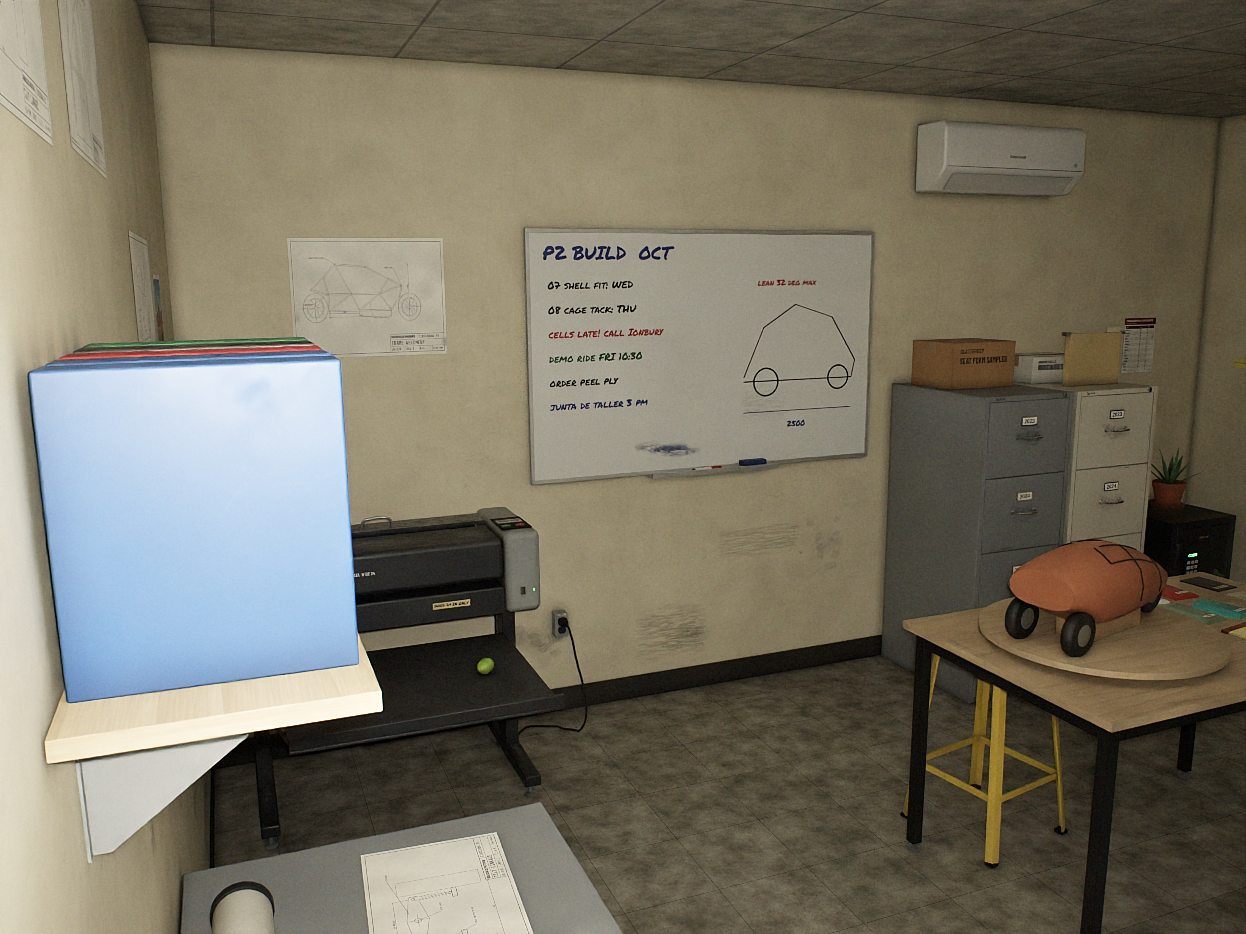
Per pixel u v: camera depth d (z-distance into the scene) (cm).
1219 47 350.6
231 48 339.4
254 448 88.5
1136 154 493.6
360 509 381.9
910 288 457.3
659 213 406.4
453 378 386.7
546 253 390.5
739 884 302.8
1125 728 238.4
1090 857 249.5
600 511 418.9
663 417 420.8
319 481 91.0
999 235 470.8
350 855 203.0
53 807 82.1
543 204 388.3
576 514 415.1
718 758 382.9
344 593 93.5
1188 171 508.2
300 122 351.4
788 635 464.4
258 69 343.6
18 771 71.2
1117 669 256.4
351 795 357.6
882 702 431.6
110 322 154.5
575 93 385.6
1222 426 523.0
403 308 375.2
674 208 408.5
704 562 441.4
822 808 345.8
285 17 301.7
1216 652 266.9
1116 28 323.6
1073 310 495.1
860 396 455.4
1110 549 274.0
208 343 118.9
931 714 419.1
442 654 330.2
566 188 390.5
